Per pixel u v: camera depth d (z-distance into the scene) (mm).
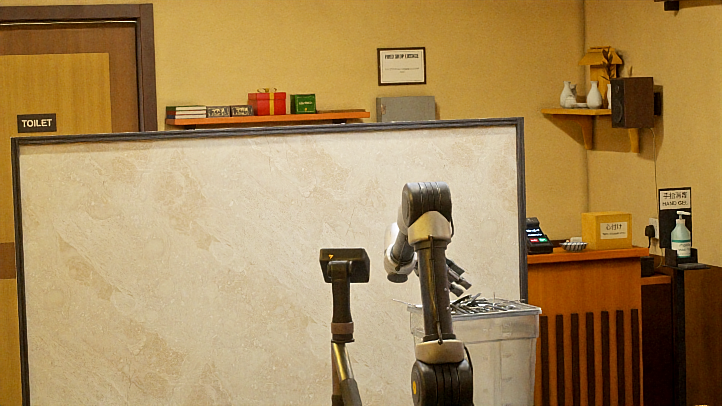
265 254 5151
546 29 8603
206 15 8101
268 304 5162
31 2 7864
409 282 5283
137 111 8112
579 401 6765
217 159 5094
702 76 7565
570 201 8690
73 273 4993
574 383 6755
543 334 6705
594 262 6765
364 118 8353
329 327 5219
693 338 7758
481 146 5325
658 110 7920
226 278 5122
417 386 4149
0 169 7939
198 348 5109
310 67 8261
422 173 5276
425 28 8418
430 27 8425
